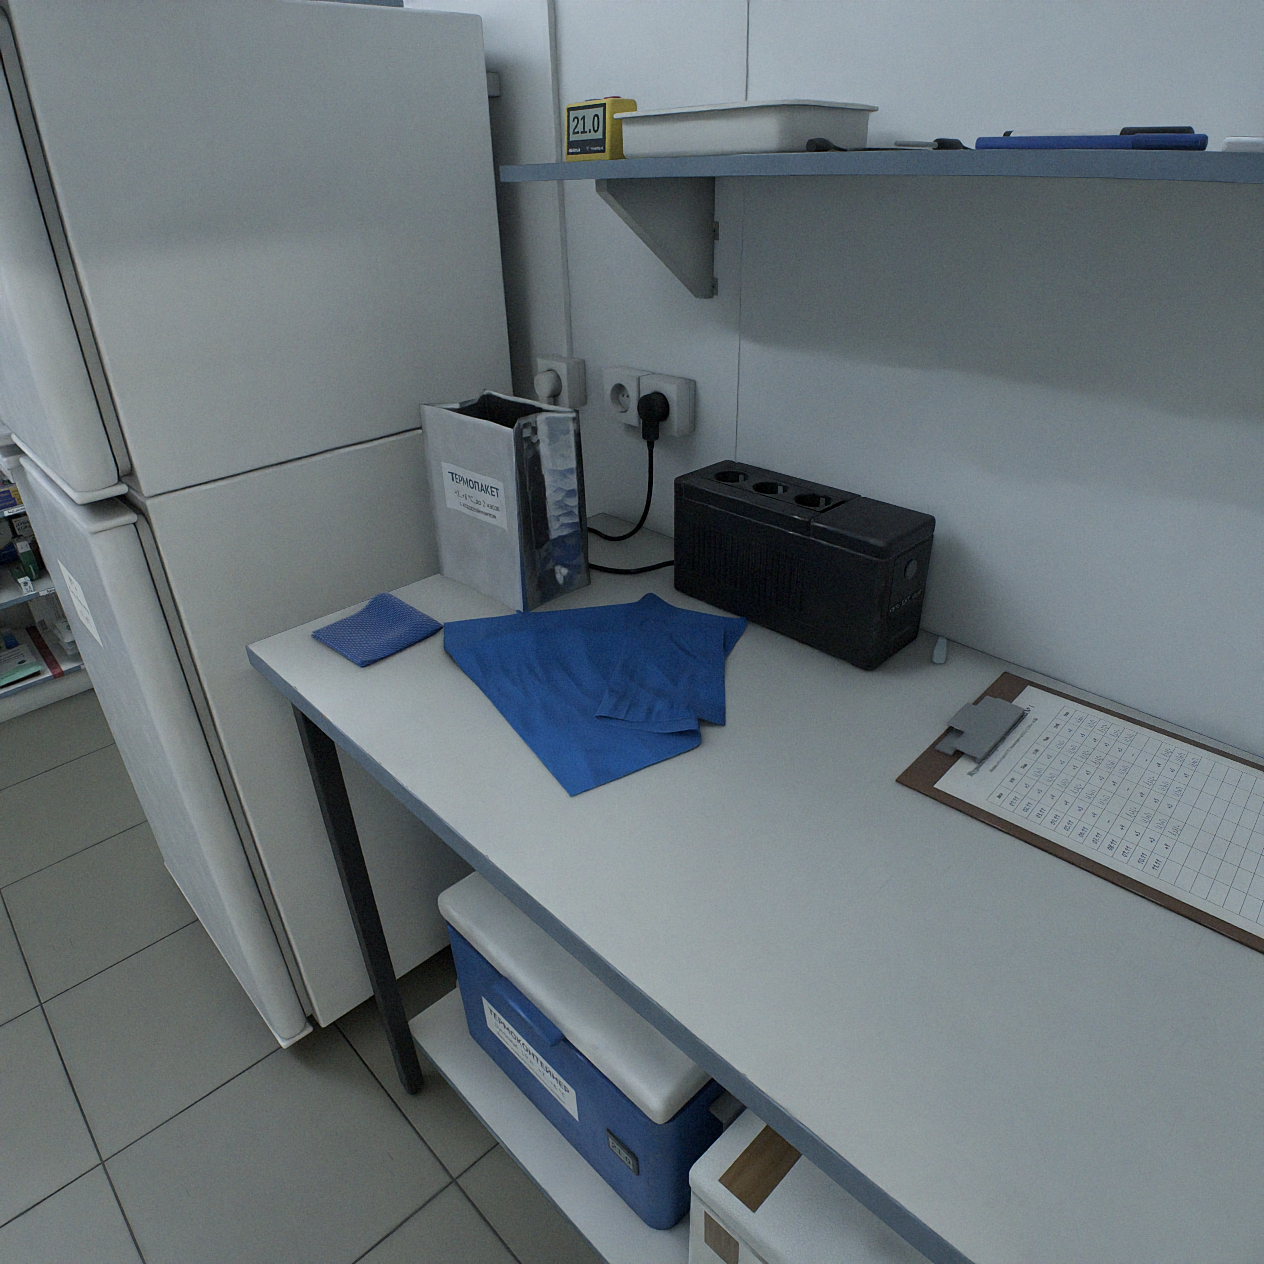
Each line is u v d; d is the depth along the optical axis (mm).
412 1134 1273
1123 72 604
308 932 1303
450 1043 1263
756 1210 806
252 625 1069
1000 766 703
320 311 993
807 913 576
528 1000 1018
